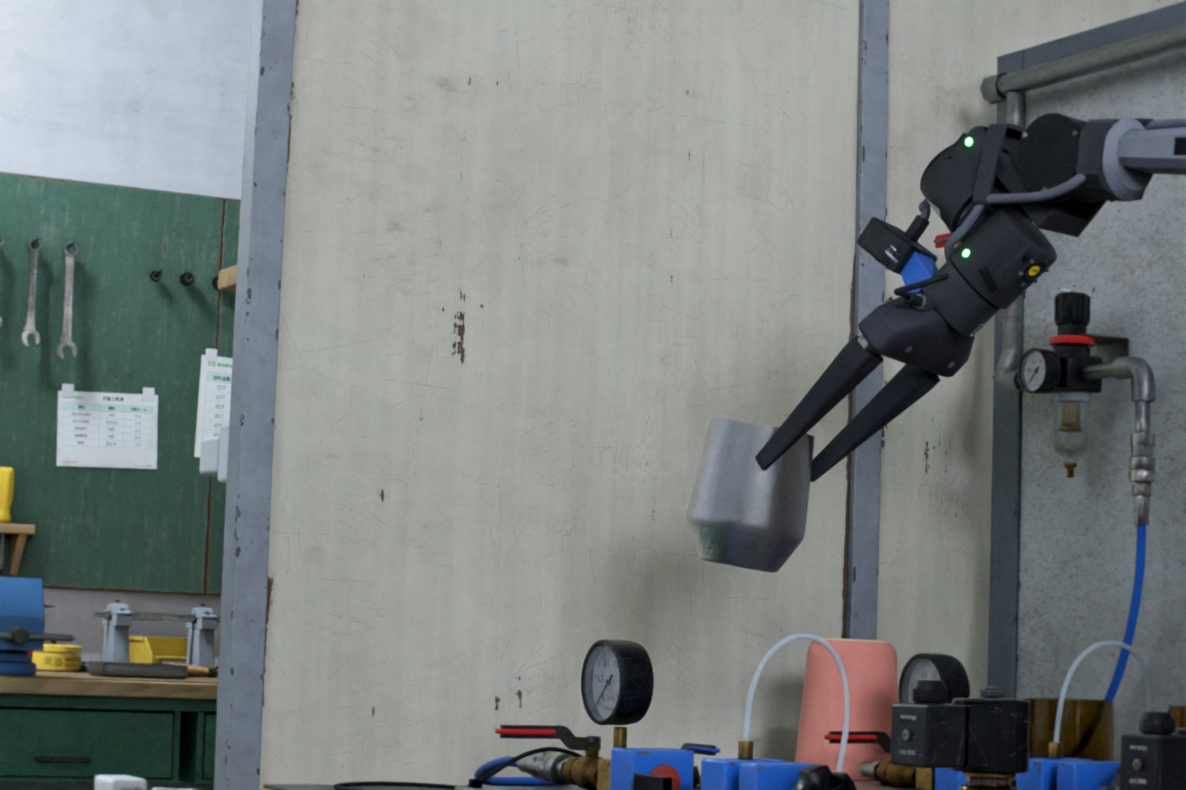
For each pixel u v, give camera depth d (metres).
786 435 1.682
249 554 1.932
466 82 2.068
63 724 4.011
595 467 2.103
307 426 1.973
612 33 2.144
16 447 4.648
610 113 2.137
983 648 2.298
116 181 4.820
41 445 4.673
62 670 4.344
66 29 4.789
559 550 2.080
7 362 4.651
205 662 4.489
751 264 2.198
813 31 2.252
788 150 2.228
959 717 1.282
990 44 2.357
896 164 2.288
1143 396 2.000
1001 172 1.636
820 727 1.968
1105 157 1.558
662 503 2.134
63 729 4.010
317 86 1.999
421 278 2.034
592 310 2.113
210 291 4.870
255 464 1.940
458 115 2.062
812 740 1.972
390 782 1.905
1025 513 2.213
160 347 4.809
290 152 1.983
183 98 4.904
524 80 2.096
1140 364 2.008
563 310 2.099
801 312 2.222
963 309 1.641
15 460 4.645
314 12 2.002
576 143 2.117
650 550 2.124
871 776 1.893
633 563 2.115
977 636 2.296
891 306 1.639
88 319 4.739
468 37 2.072
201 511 4.827
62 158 4.767
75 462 4.703
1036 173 1.598
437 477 2.028
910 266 1.677
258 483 1.940
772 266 2.210
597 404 2.109
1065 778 1.659
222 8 4.960
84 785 4.696
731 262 2.188
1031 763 1.693
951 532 2.289
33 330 4.650
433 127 2.049
